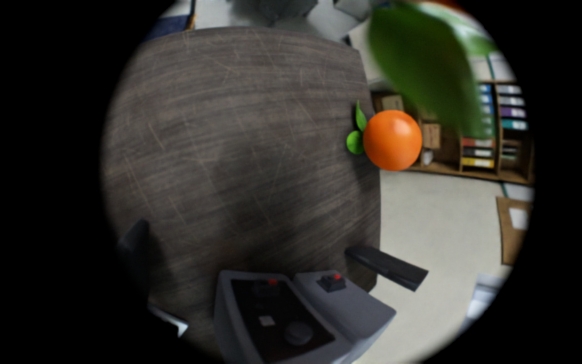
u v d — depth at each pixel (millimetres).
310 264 229
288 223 199
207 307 125
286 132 185
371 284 391
